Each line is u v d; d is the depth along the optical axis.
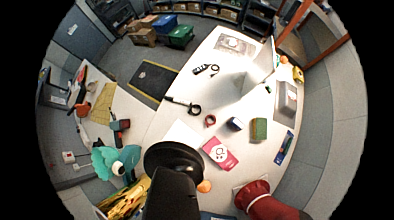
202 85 0.427
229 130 0.390
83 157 0.280
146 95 1.386
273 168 0.345
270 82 0.425
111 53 1.694
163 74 1.438
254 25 1.509
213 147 0.354
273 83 0.424
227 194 0.334
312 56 0.322
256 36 1.605
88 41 0.927
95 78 0.484
